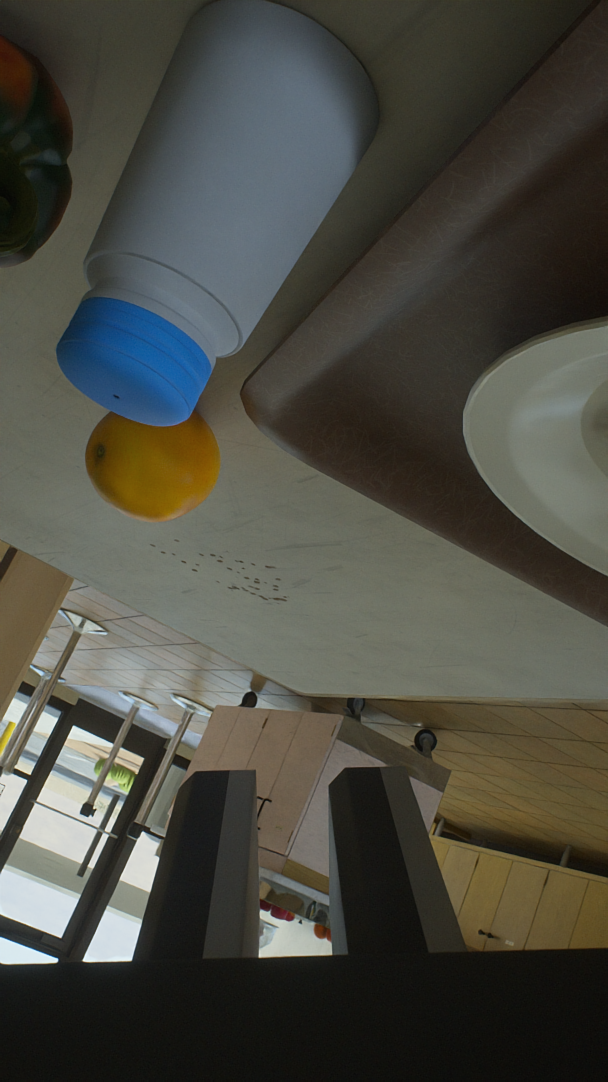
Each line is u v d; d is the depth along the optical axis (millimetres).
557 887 6382
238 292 279
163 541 842
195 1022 58
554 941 6187
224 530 750
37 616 4289
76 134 383
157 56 328
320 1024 58
